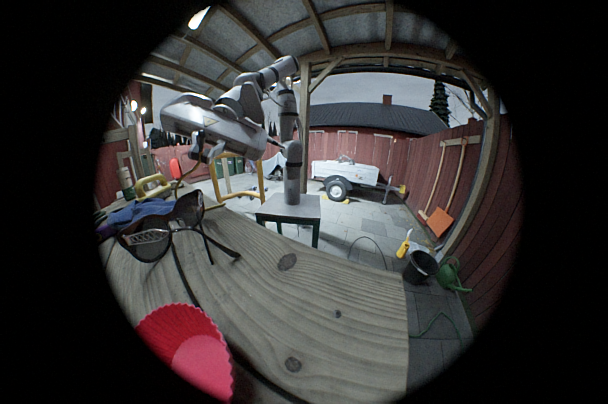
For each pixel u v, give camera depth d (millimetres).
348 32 428
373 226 1630
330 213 1989
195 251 96
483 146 374
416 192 1951
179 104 90
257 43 563
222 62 647
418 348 254
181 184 327
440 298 495
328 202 2436
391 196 3049
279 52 715
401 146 2558
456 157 823
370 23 290
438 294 534
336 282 87
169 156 2575
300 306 67
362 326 51
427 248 1080
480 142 424
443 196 1085
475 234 482
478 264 362
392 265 953
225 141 147
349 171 2276
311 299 73
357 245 1265
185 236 113
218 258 96
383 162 2965
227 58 656
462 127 635
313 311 64
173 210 97
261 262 102
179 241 102
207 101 121
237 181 3966
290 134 515
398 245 1212
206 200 230
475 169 505
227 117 155
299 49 684
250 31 378
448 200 972
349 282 86
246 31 367
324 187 3495
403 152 2587
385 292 72
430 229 1269
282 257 111
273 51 665
